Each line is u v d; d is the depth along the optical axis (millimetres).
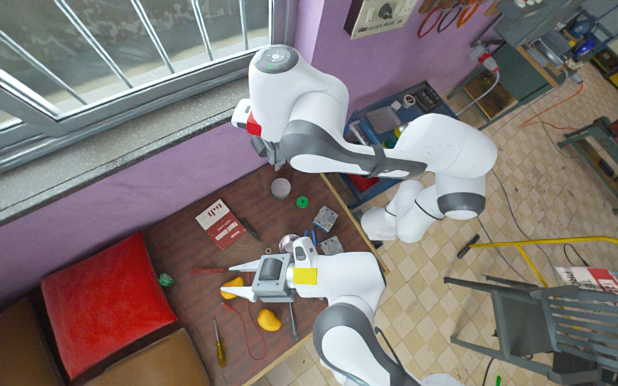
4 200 406
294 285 419
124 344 677
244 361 798
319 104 305
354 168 331
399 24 600
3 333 593
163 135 526
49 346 685
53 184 437
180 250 888
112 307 669
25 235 499
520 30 1114
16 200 411
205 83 569
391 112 1009
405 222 719
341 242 1035
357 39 627
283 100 320
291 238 971
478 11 902
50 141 449
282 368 1227
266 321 810
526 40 1174
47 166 446
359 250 1038
